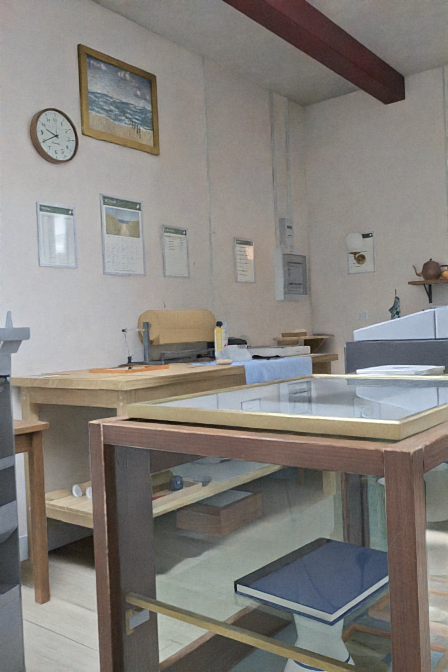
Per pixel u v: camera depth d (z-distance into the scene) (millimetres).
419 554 566
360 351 1548
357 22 3766
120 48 3551
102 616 831
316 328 5186
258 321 4581
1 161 2927
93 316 3344
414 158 4619
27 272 3024
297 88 4773
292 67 4381
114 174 3490
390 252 4762
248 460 671
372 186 4832
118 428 797
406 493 562
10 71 2978
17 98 3005
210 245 4137
